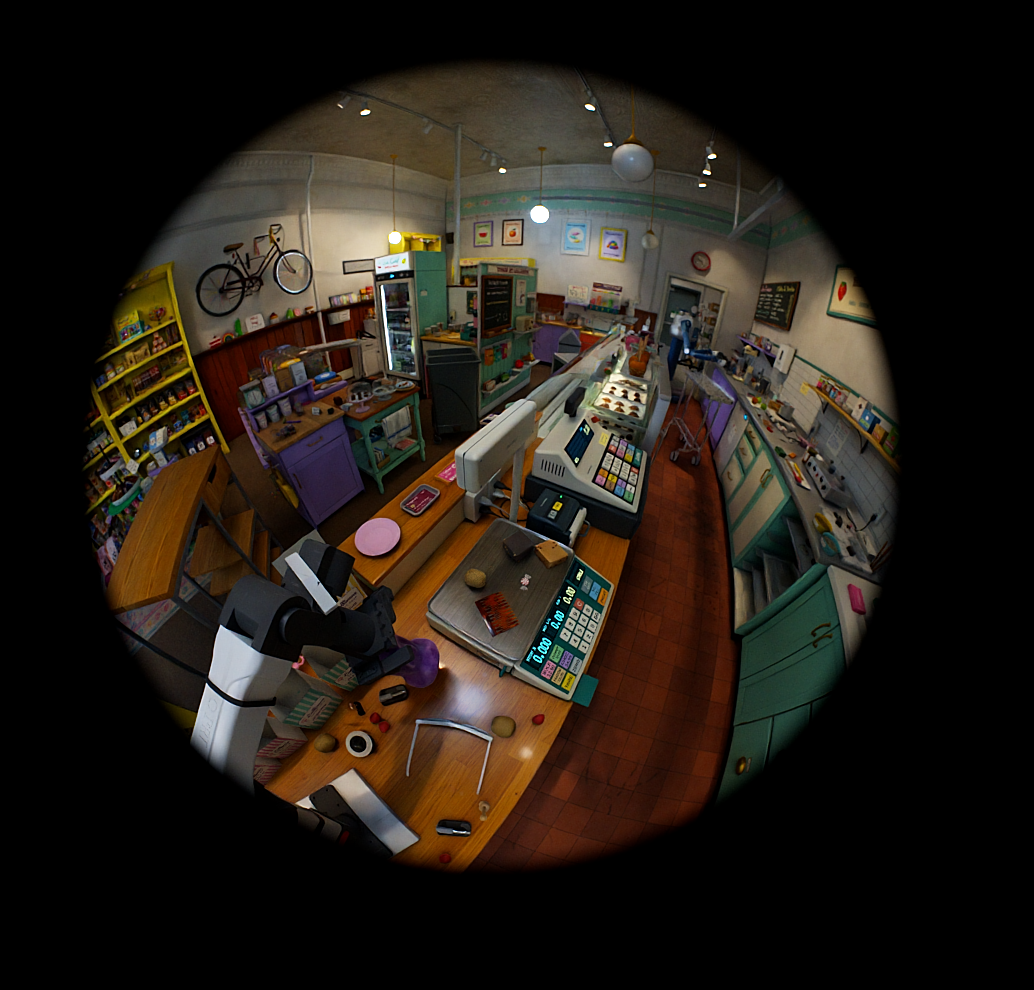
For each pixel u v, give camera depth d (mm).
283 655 171
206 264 1765
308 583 236
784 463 1274
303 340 3547
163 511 727
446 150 2558
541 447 889
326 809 219
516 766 365
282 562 460
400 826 229
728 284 3021
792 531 1054
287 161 1704
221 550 1163
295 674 387
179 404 1980
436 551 817
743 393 2346
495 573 642
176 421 2123
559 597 615
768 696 643
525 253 4570
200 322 2057
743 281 2833
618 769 766
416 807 277
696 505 2229
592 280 4286
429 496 808
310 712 351
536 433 1310
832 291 1028
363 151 2174
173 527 675
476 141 2316
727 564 1688
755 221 918
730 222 2393
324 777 289
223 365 2569
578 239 3938
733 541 1673
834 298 1027
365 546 654
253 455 2726
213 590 1139
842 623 439
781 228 1718
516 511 757
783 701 531
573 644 547
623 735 911
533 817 613
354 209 3099
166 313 1573
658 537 1959
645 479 946
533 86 1070
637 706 1026
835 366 1157
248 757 98
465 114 1617
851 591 493
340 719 410
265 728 301
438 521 757
